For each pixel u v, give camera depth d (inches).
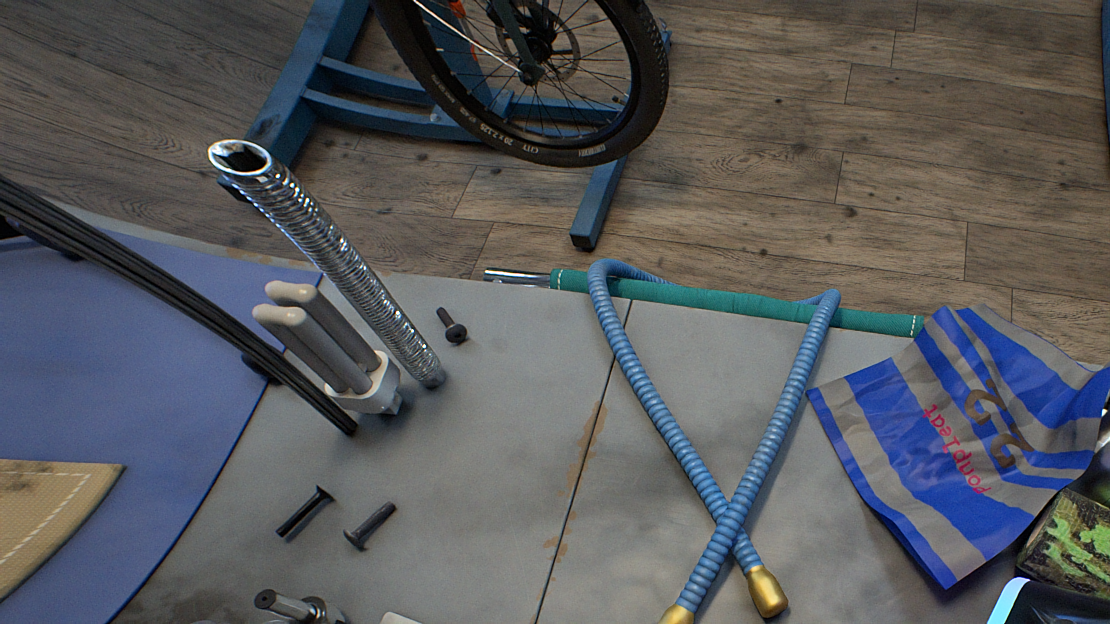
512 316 17.61
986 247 65.96
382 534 15.27
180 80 69.58
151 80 69.14
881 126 71.90
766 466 15.27
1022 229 67.03
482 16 77.02
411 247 63.94
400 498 15.61
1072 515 13.80
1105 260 65.96
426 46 50.05
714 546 14.45
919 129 71.94
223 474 15.69
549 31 50.20
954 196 68.36
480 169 68.00
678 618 14.04
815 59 75.91
